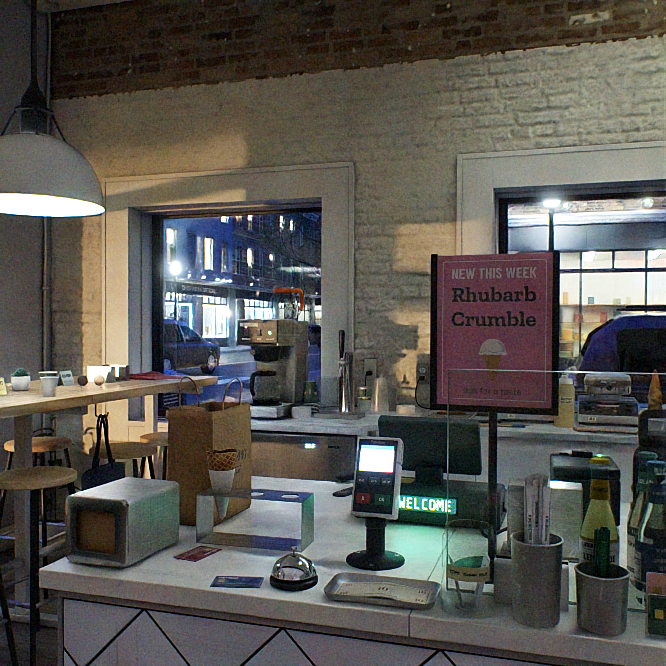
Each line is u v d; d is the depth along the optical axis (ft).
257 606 3.907
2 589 8.715
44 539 11.915
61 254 15.496
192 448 5.226
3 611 8.732
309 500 4.809
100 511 4.329
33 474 9.698
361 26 13.457
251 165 14.137
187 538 4.961
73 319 15.404
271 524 5.321
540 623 3.500
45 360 15.322
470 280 4.333
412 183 13.210
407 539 4.960
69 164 9.492
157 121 14.756
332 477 10.571
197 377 13.831
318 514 5.610
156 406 14.220
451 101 12.973
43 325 15.295
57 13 15.414
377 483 4.440
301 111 13.819
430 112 13.091
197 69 14.477
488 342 4.299
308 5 13.734
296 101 13.833
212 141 14.386
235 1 14.210
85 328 15.330
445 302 4.390
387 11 13.288
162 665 4.181
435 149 13.074
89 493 4.455
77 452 15.470
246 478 5.683
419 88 13.143
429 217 13.116
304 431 10.620
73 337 15.431
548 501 3.480
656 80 11.958
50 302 15.556
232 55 14.248
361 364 13.561
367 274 13.505
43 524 11.941
